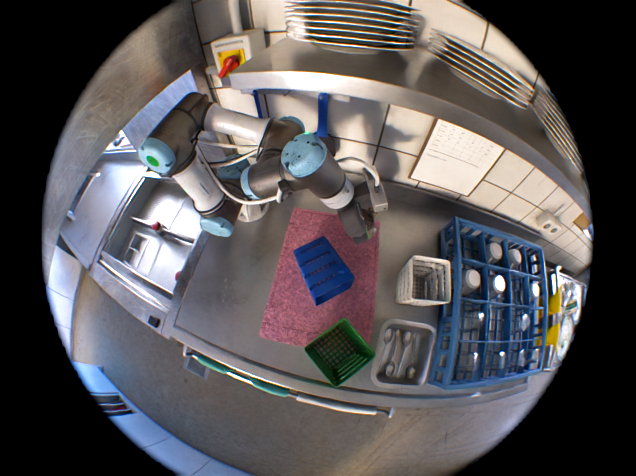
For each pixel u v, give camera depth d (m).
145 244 0.766
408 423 0.971
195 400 1.035
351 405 0.487
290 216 0.679
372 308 0.547
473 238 0.612
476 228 0.559
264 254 0.622
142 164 0.839
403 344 0.492
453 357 0.392
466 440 0.790
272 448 0.909
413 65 0.179
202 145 0.632
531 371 0.321
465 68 0.146
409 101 0.154
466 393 0.414
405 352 0.492
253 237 0.647
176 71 0.308
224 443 0.893
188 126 0.300
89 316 1.196
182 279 0.586
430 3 0.161
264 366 0.479
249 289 0.576
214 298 0.562
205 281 0.584
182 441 0.833
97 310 1.243
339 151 0.604
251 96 0.483
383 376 0.460
